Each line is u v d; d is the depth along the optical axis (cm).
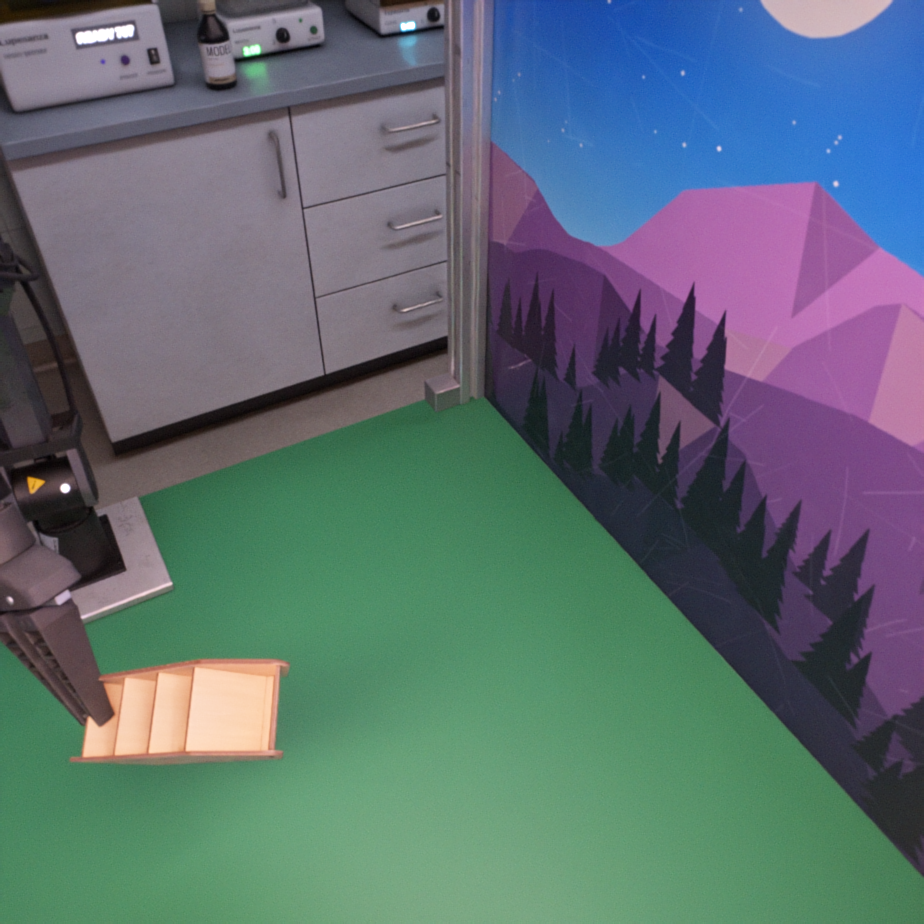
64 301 194.6
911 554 65.4
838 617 75.0
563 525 107.3
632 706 88.8
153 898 74.8
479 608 97.8
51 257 187.3
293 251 216.2
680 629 95.9
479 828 79.5
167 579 98.9
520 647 94.0
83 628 57.6
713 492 84.7
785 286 67.5
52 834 78.8
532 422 114.7
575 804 81.2
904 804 75.6
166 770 83.4
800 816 80.5
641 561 101.7
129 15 177.4
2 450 87.9
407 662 92.5
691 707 88.8
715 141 68.8
